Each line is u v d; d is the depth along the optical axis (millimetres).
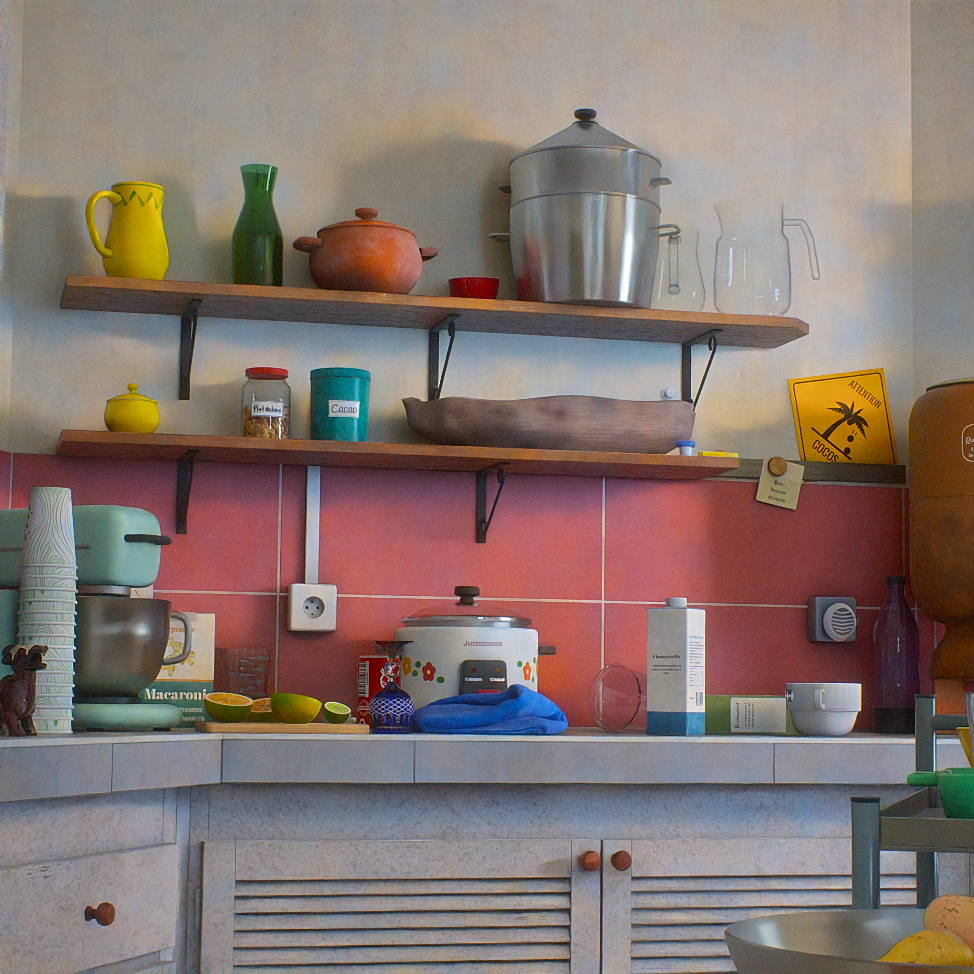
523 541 3839
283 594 3724
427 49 3892
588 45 3970
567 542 3860
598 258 3651
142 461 3683
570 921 3167
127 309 3677
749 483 3958
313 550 3731
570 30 3964
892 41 4128
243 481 3724
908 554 4025
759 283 4011
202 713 3517
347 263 3616
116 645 3063
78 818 2751
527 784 3191
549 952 3158
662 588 3897
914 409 3826
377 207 3840
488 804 3173
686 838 3237
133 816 2909
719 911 3234
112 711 3028
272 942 3056
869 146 4095
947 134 4100
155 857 2927
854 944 1146
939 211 4090
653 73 3998
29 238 3681
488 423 3672
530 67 3938
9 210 3655
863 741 3242
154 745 2785
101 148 3726
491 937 3137
